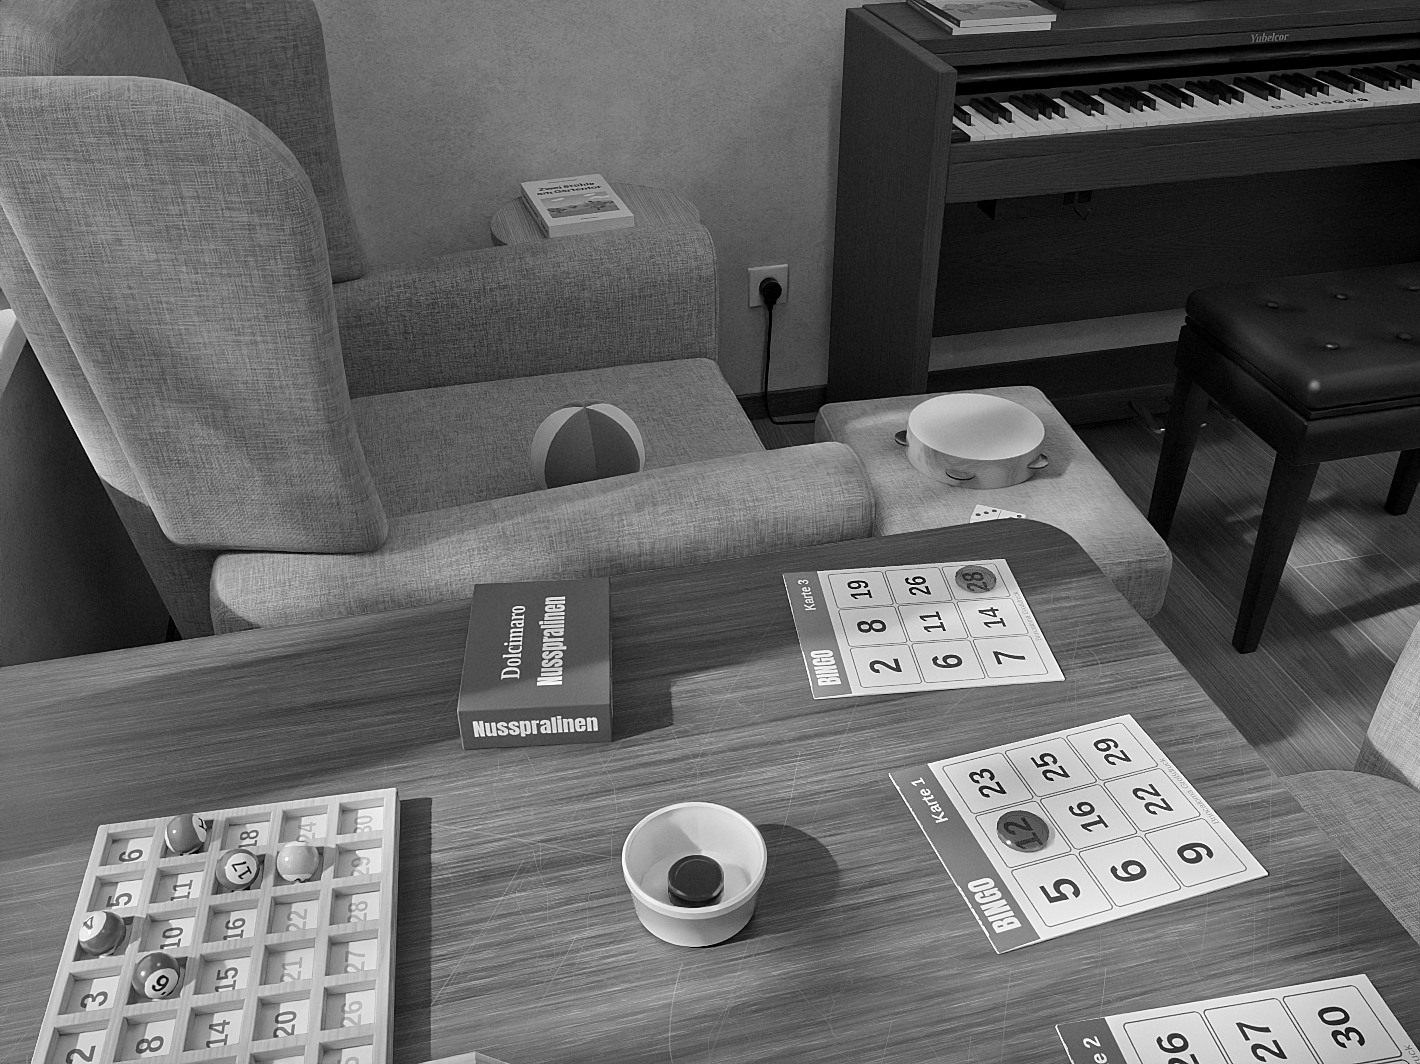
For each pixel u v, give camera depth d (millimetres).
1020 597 998
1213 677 2066
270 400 1190
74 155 1062
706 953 730
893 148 2156
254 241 1104
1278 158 2171
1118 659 941
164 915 737
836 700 905
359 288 1862
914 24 2168
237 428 1209
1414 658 1202
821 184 2519
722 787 836
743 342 2667
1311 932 740
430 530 1330
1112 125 2082
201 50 1618
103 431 1260
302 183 1098
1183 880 769
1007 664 933
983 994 707
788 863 784
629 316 1953
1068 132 2070
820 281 2634
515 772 848
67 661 943
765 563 1041
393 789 812
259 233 1100
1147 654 945
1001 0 2206
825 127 2458
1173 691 912
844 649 947
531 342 1937
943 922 747
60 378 1227
